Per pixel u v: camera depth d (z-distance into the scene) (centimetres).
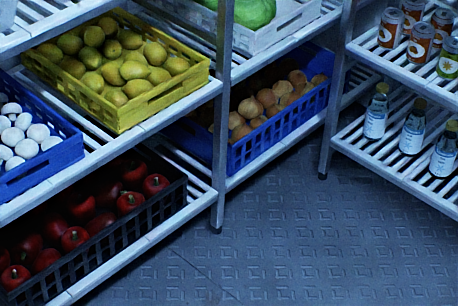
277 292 223.8
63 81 189.4
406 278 228.8
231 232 241.1
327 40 289.6
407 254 236.0
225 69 198.3
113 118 179.9
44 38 146.9
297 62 266.9
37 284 196.2
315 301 221.7
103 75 192.6
